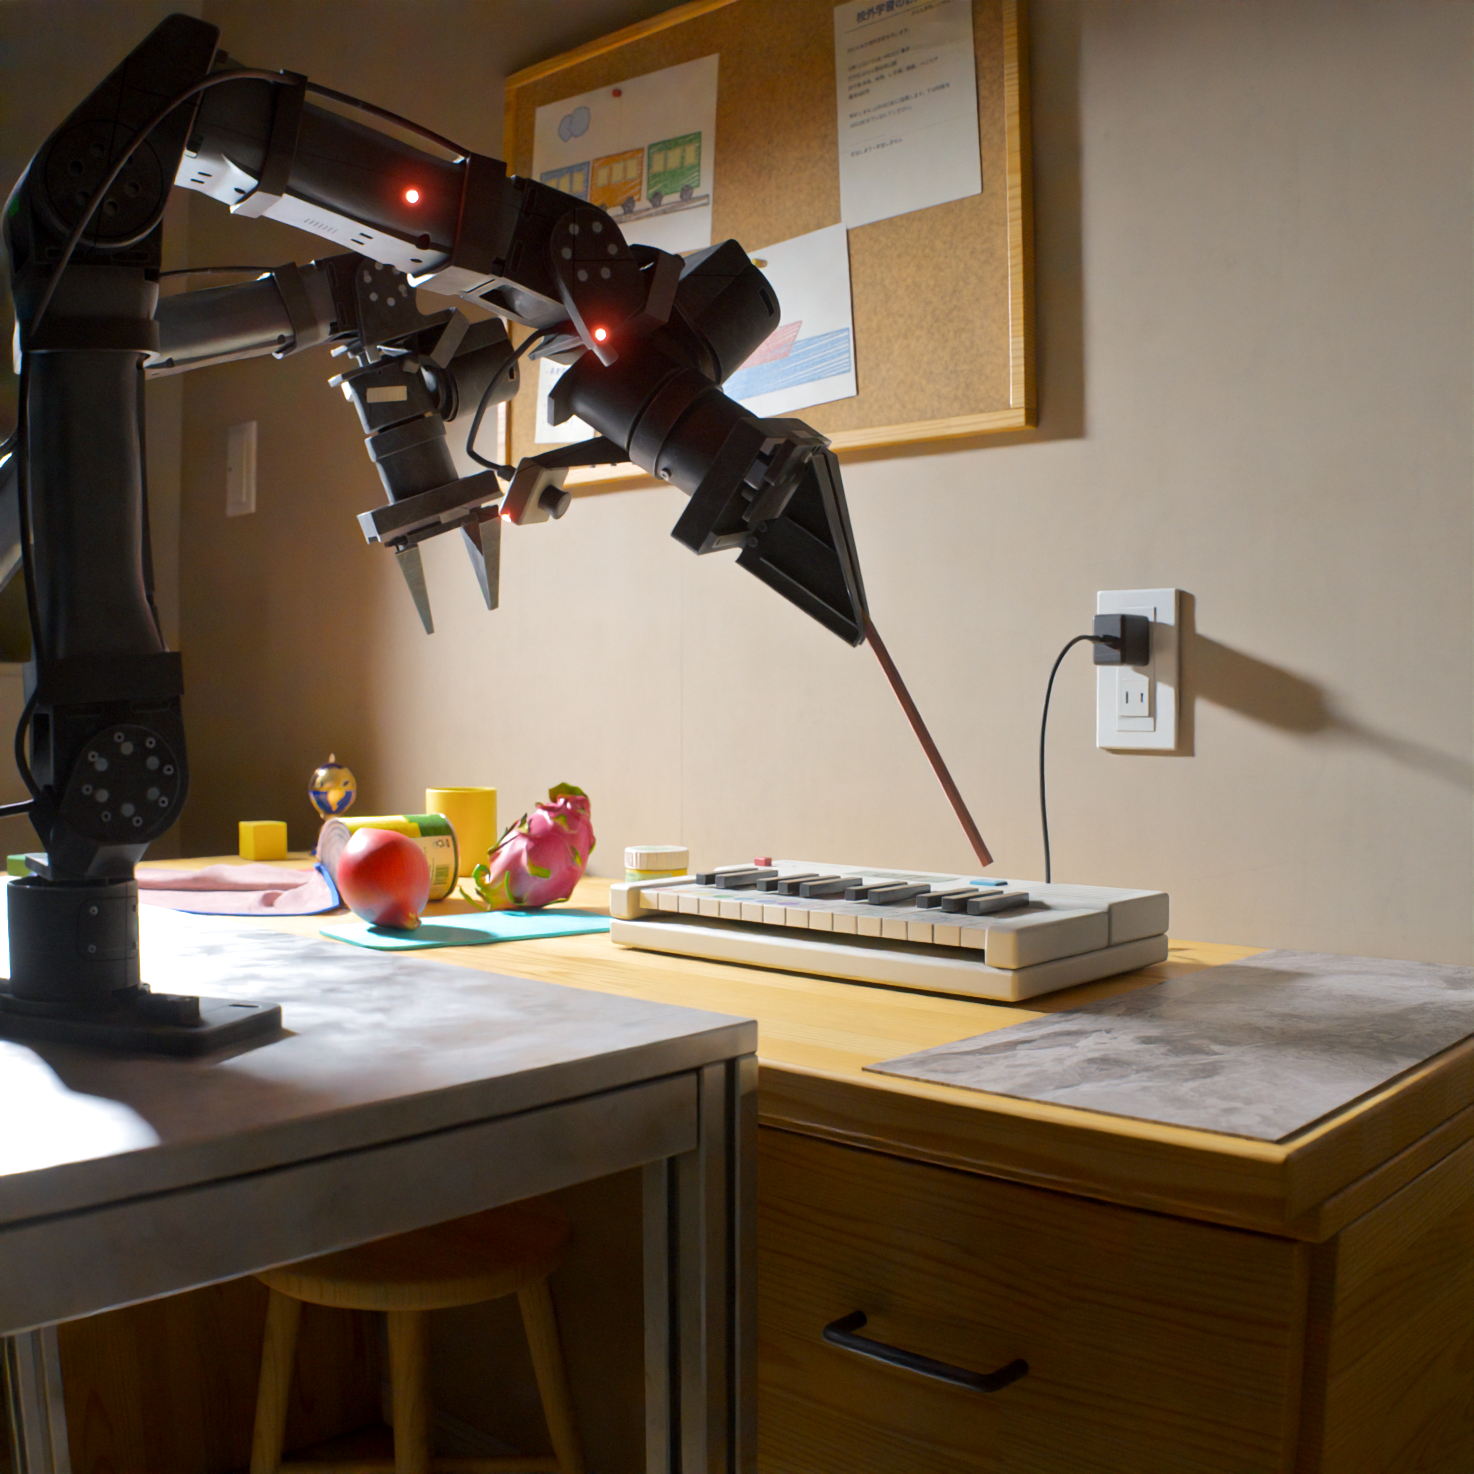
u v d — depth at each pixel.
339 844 1.362
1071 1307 0.731
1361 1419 0.696
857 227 1.372
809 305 1.409
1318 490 1.113
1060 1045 0.821
